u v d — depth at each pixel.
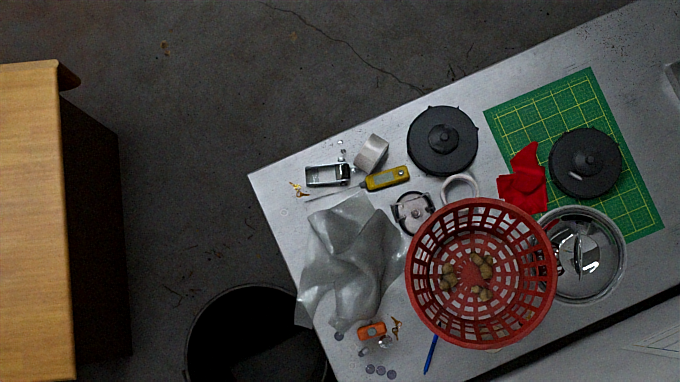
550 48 2.595
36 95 2.605
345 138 2.582
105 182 3.232
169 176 3.444
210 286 3.398
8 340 2.536
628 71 2.583
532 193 2.545
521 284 2.512
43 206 2.572
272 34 3.491
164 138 3.459
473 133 2.536
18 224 2.568
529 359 2.637
